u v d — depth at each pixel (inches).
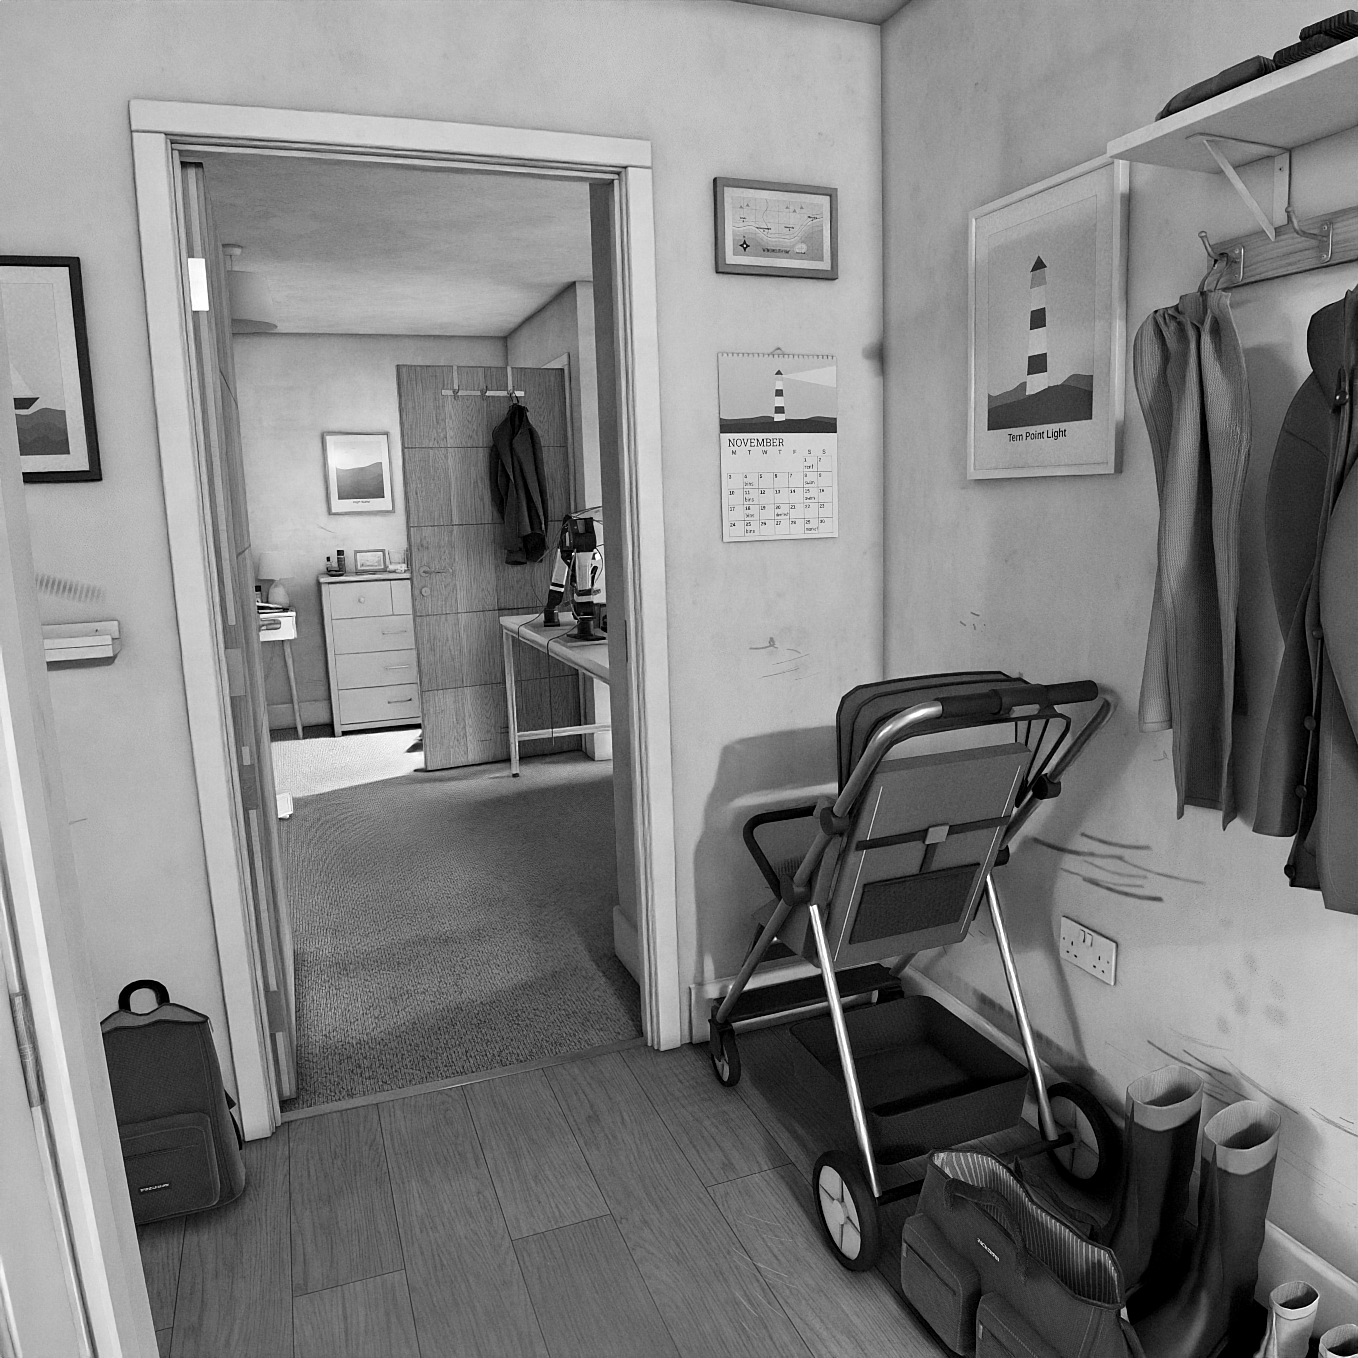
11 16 67.24
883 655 100.52
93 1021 31.28
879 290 94.46
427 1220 74.73
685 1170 79.91
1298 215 55.16
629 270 85.38
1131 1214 63.97
